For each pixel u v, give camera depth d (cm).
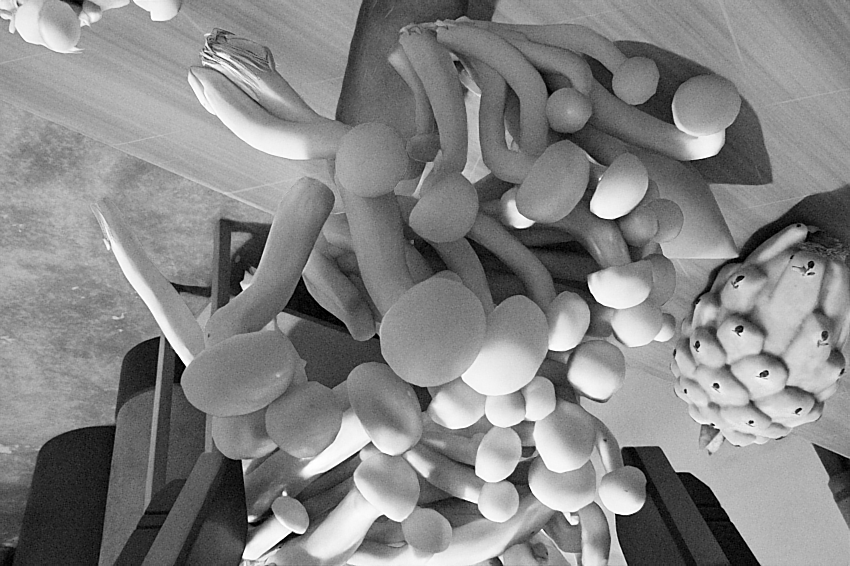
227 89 14.4
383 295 12.0
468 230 12.8
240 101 14.2
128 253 14.9
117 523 150.8
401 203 14.2
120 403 171.0
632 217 12.7
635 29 23.8
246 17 21.6
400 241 12.8
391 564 14.2
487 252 14.6
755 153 29.1
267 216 150.3
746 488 101.2
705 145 12.2
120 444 163.7
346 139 12.1
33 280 155.2
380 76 20.6
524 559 13.6
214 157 25.5
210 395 10.7
